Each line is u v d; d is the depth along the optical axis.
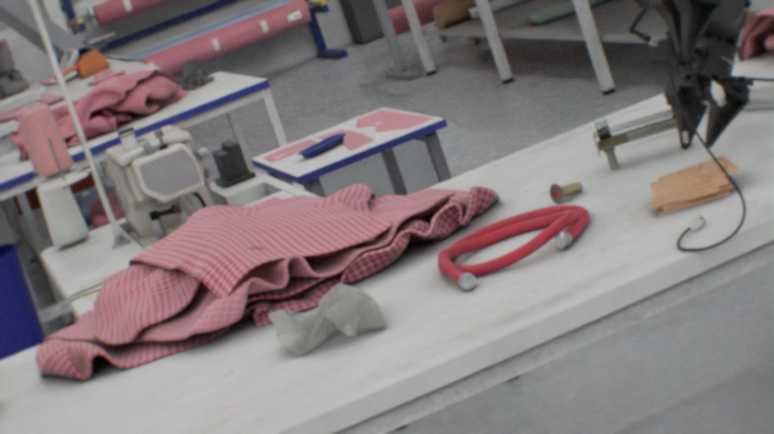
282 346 2.300
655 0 2.171
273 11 12.728
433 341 2.088
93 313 3.065
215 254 2.490
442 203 2.584
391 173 4.761
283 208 2.780
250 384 2.174
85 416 2.288
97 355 2.609
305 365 2.174
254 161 4.655
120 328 2.597
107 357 2.461
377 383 2.000
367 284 2.472
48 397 2.457
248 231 2.591
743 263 2.112
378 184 6.174
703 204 2.270
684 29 2.148
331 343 2.233
